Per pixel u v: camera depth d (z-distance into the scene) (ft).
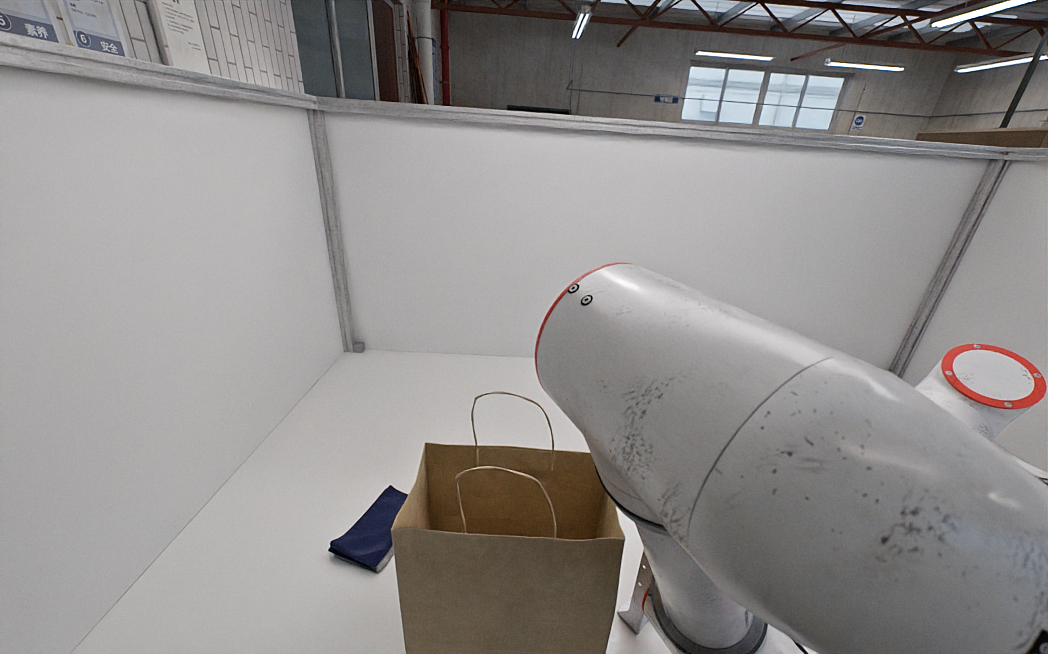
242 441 2.834
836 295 4.246
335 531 2.417
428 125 3.545
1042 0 15.980
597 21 17.808
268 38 7.449
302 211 3.424
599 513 2.005
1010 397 1.340
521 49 22.948
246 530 2.385
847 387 0.472
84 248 1.761
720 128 3.491
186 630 1.901
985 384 1.383
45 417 1.650
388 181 3.733
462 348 4.459
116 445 1.947
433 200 3.807
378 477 2.814
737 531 0.468
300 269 3.441
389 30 14.418
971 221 3.844
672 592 1.145
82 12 4.393
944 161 3.712
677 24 17.894
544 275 4.122
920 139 16.355
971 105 22.400
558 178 3.738
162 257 2.138
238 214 2.677
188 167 2.269
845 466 0.424
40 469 1.642
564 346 0.787
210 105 2.399
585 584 1.505
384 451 3.046
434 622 1.622
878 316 4.351
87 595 1.851
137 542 2.083
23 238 1.547
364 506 2.590
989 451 0.434
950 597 0.376
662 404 0.579
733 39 22.896
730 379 0.534
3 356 1.506
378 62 13.572
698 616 1.169
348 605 2.047
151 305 2.090
